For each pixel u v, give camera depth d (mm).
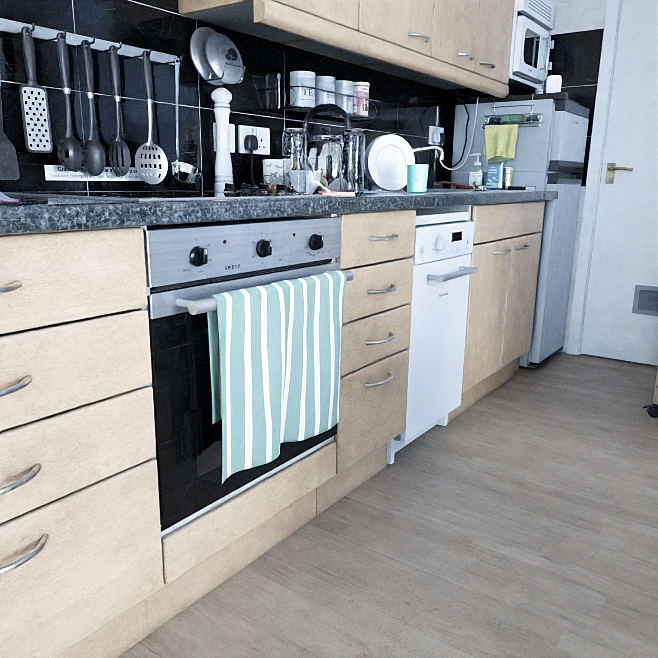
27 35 1376
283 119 2171
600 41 3145
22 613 990
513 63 2949
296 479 1556
